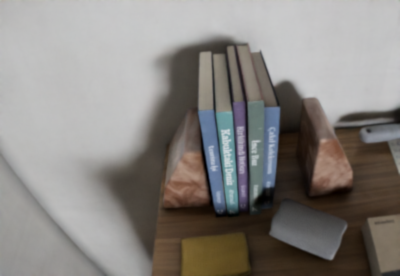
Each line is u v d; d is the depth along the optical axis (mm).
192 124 383
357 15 365
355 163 442
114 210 699
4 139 537
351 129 499
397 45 390
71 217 734
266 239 374
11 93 459
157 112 492
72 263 806
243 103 283
